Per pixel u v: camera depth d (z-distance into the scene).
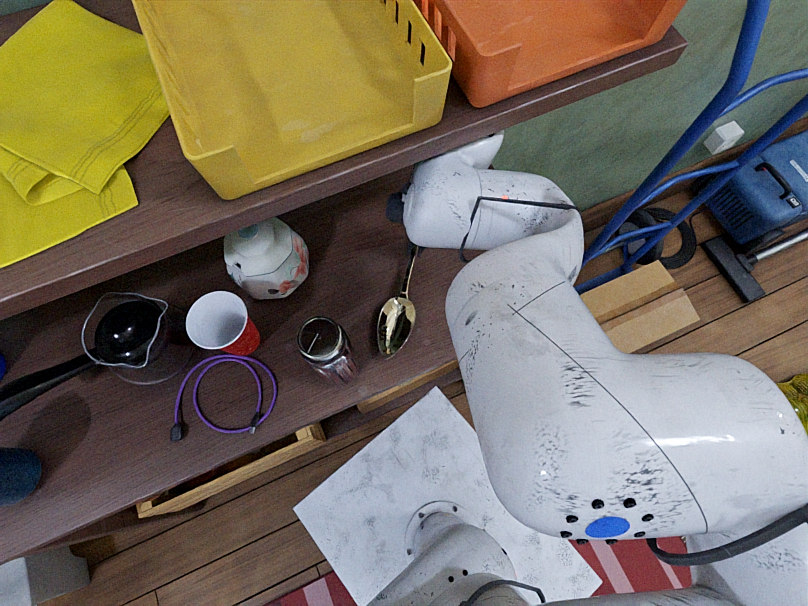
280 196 0.333
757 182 1.477
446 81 0.312
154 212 0.329
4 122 0.343
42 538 0.605
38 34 0.380
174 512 1.184
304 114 0.354
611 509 0.182
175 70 0.358
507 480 0.195
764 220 1.457
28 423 0.657
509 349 0.224
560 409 0.189
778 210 1.440
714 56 0.984
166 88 0.300
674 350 1.503
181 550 1.308
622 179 1.400
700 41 0.910
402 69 0.370
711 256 1.607
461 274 0.292
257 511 1.342
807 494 0.185
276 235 0.654
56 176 0.333
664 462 0.180
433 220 0.390
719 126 1.354
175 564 1.295
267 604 1.254
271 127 0.350
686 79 1.021
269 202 0.333
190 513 1.316
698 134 0.744
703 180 1.624
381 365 0.683
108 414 0.660
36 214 0.326
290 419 0.656
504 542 0.723
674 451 0.181
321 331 0.524
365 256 0.747
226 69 0.371
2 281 0.311
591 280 1.584
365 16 0.391
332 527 0.733
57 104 0.359
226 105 0.358
